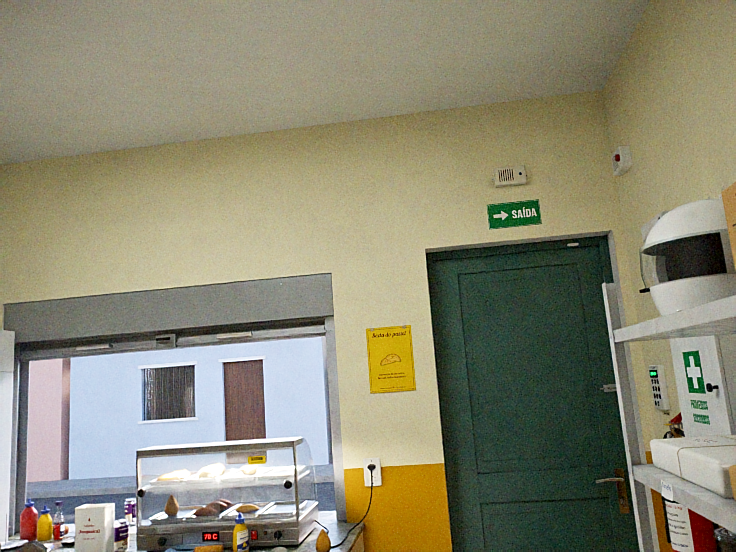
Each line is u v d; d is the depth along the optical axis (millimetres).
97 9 1972
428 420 2657
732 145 1661
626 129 2525
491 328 2811
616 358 1438
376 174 2879
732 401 1538
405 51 2358
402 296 2764
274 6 2024
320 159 2929
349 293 2799
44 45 2147
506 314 2813
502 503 2680
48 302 2997
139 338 2975
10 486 2909
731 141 1664
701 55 1793
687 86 1907
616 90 2607
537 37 2328
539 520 2646
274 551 2182
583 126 2788
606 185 2728
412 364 2706
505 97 2813
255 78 2478
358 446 2677
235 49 2259
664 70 2075
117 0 1935
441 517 2582
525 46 2386
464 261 2872
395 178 2863
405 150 2880
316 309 2814
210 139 3023
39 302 3003
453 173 2831
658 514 2476
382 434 2673
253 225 2917
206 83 2489
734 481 956
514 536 2648
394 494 2623
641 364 2581
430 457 2630
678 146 2018
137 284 2944
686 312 1006
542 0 2098
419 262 2781
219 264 2906
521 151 2806
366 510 2627
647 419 2542
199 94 2575
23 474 2994
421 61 2441
